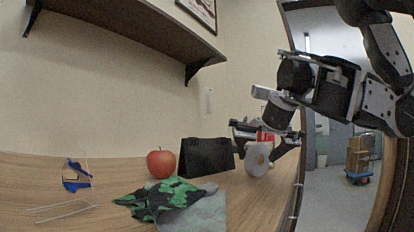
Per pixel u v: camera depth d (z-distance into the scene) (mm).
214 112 1098
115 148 519
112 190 202
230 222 138
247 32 1226
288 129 290
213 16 1197
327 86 175
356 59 2247
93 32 445
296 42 2334
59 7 275
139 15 448
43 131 296
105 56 499
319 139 3403
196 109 938
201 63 828
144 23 497
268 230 112
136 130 605
